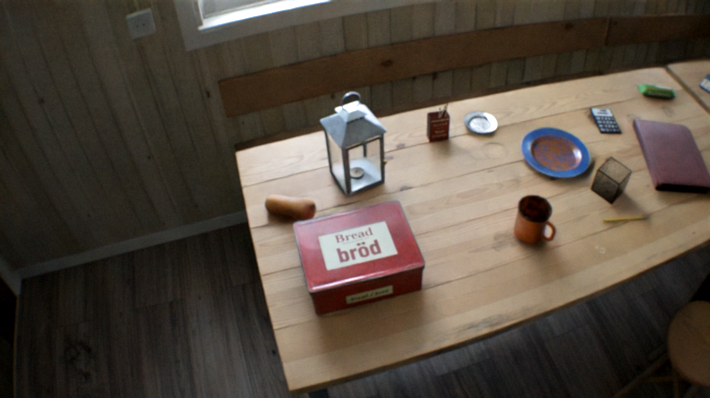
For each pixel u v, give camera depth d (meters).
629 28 2.118
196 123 1.906
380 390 1.780
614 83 1.703
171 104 1.812
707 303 1.392
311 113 2.035
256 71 1.829
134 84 1.702
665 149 1.411
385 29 1.855
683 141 1.433
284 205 1.323
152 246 2.266
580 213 1.312
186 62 1.713
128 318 2.010
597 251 1.226
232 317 2.009
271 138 2.032
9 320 1.912
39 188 1.854
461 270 1.219
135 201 2.072
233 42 1.718
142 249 2.257
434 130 1.489
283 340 1.119
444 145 1.509
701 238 1.221
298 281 1.223
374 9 1.775
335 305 1.144
